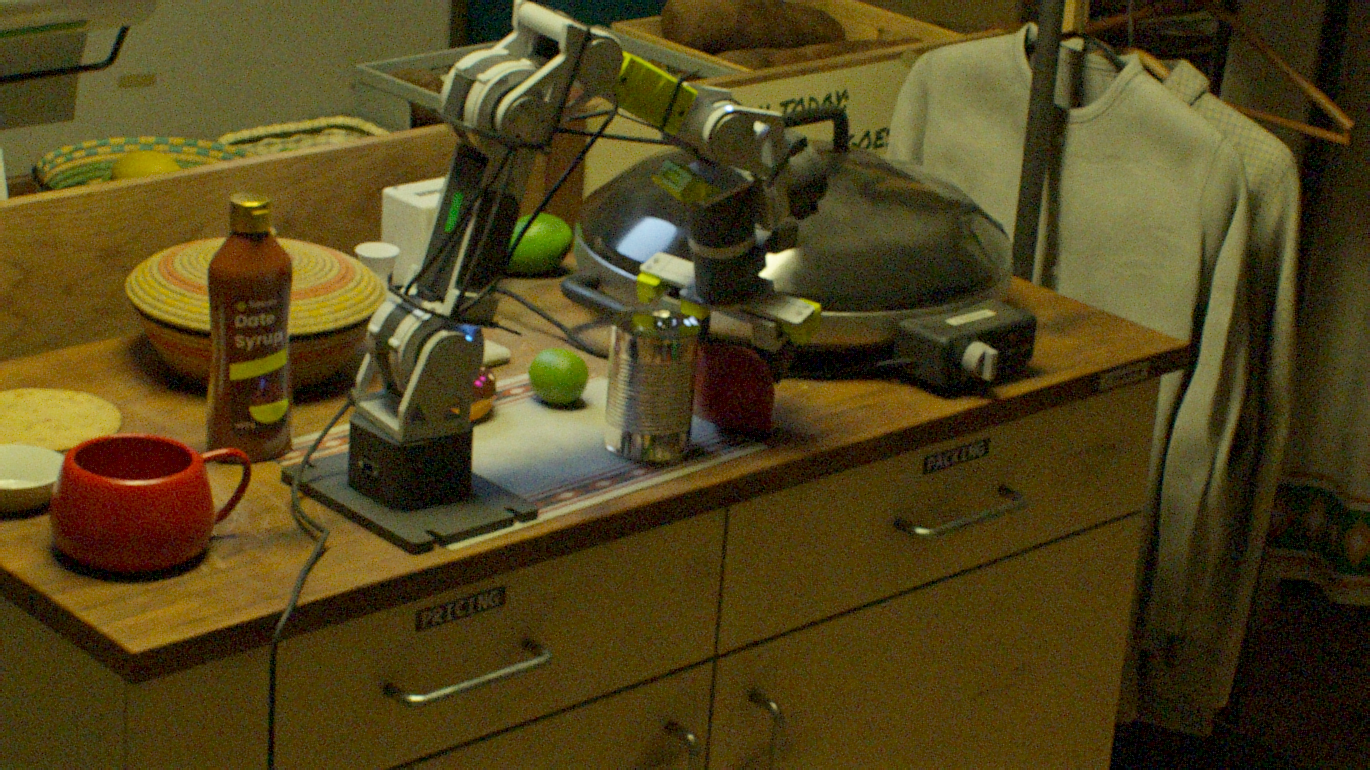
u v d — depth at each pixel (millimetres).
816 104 3283
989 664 2849
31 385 2568
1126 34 3855
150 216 2720
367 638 2280
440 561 2287
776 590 2597
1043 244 3152
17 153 4774
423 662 2329
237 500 2292
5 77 2798
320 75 5141
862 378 2727
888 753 2783
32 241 2642
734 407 2545
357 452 2364
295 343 2540
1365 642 4221
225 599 2197
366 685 2295
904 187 2816
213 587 2215
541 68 2364
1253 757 3583
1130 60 3023
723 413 2550
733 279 2484
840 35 3664
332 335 2560
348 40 5159
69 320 2695
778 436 2578
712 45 3496
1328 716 3991
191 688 2175
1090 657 2964
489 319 2333
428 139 2918
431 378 2318
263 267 2385
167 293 2555
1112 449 2878
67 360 2629
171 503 2208
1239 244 2952
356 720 2299
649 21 3528
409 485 2336
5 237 2621
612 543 2435
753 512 2543
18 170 4785
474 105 2275
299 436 2502
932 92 3196
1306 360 3561
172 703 2167
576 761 2488
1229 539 3141
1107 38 3858
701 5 3478
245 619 2170
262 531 2316
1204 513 3064
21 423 2478
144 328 2593
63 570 2224
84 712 2207
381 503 2353
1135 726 3717
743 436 2572
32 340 2674
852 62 3303
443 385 2327
